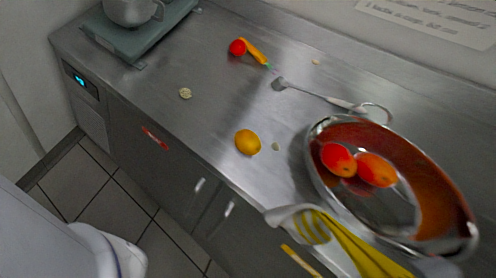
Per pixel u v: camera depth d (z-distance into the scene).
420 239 0.608
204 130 0.800
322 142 0.758
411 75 0.878
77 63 1.023
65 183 1.505
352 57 0.963
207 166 0.749
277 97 0.880
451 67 0.828
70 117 1.531
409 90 0.902
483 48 0.762
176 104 0.864
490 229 0.646
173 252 1.289
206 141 0.775
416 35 0.837
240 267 0.990
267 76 0.942
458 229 0.588
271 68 0.968
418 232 0.620
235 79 0.934
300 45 1.050
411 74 0.876
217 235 0.984
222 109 0.850
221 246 1.014
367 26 0.905
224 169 0.720
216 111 0.845
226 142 0.773
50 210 1.413
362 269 0.401
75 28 1.129
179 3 1.156
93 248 0.406
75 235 0.367
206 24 1.142
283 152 0.752
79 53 1.027
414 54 0.865
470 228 0.571
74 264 0.323
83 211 1.408
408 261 0.599
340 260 0.594
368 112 0.842
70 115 1.521
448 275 0.323
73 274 0.317
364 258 0.413
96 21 1.074
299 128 0.803
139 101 0.873
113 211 1.407
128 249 0.475
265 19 1.114
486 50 0.764
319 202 0.667
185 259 1.271
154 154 0.990
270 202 0.665
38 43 1.086
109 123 1.166
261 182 0.697
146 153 1.043
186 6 1.143
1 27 0.919
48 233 0.288
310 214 0.512
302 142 0.773
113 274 0.391
